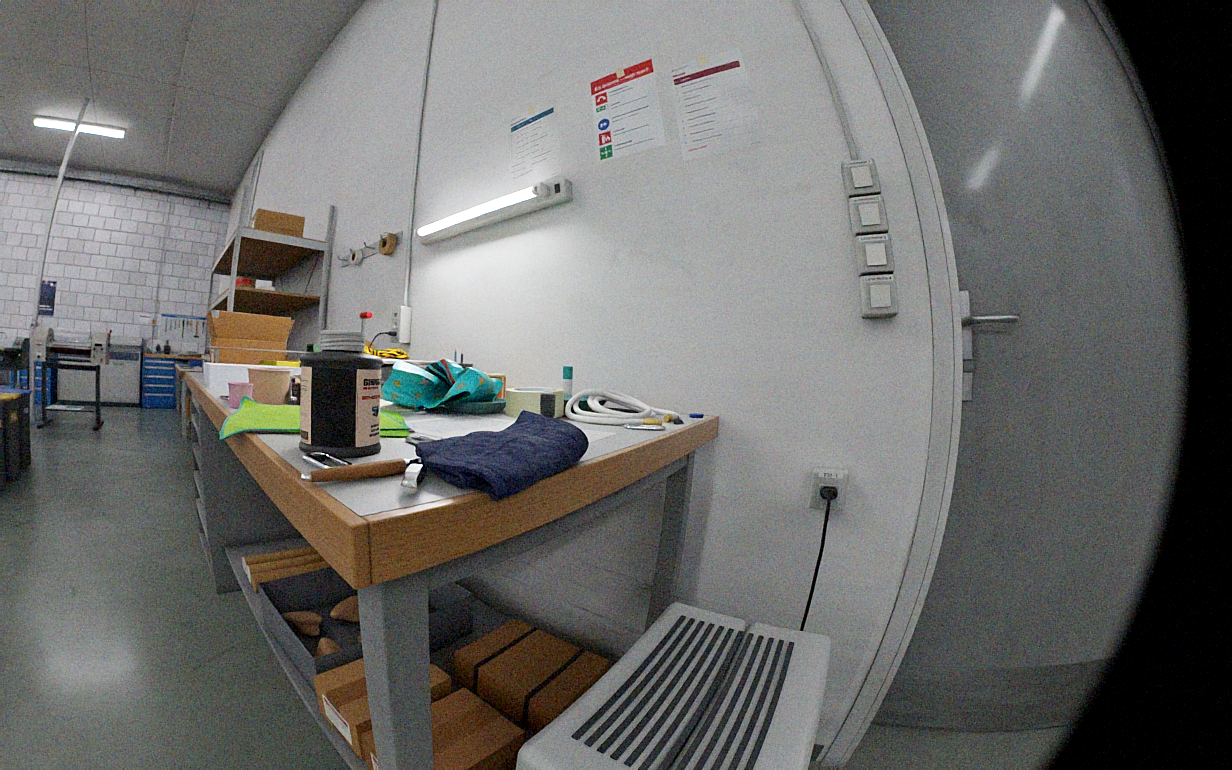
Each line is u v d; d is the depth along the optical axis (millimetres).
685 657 395
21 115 2665
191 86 3420
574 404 795
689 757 229
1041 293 317
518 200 1163
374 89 2185
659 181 908
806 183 648
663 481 861
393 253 1793
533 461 326
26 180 3773
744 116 738
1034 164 289
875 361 546
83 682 502
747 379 743
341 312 2165
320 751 601
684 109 849
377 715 273
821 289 633
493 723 506
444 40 1668
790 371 676
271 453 359
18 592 665
